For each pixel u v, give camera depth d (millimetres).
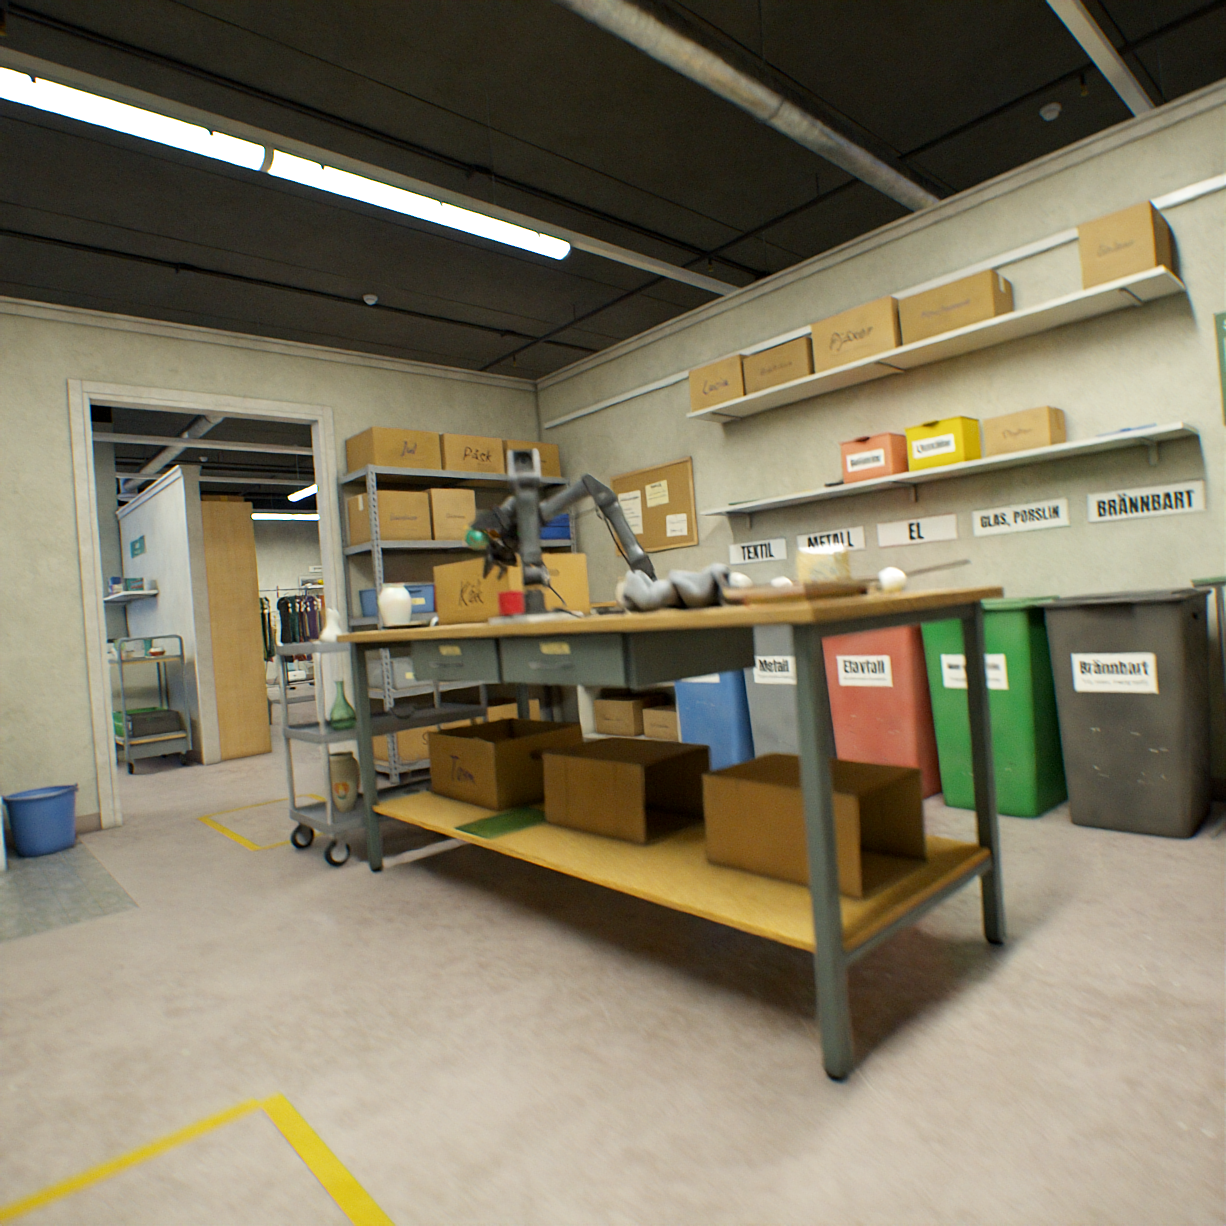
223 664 5851
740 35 3548
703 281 4765
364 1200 1237
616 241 5520
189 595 5705
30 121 3700
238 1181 1301
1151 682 2583
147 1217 1227
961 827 2895
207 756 5660
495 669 2199
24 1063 1719
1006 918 2090
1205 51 3851
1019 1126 1287
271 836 3542
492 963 2075
